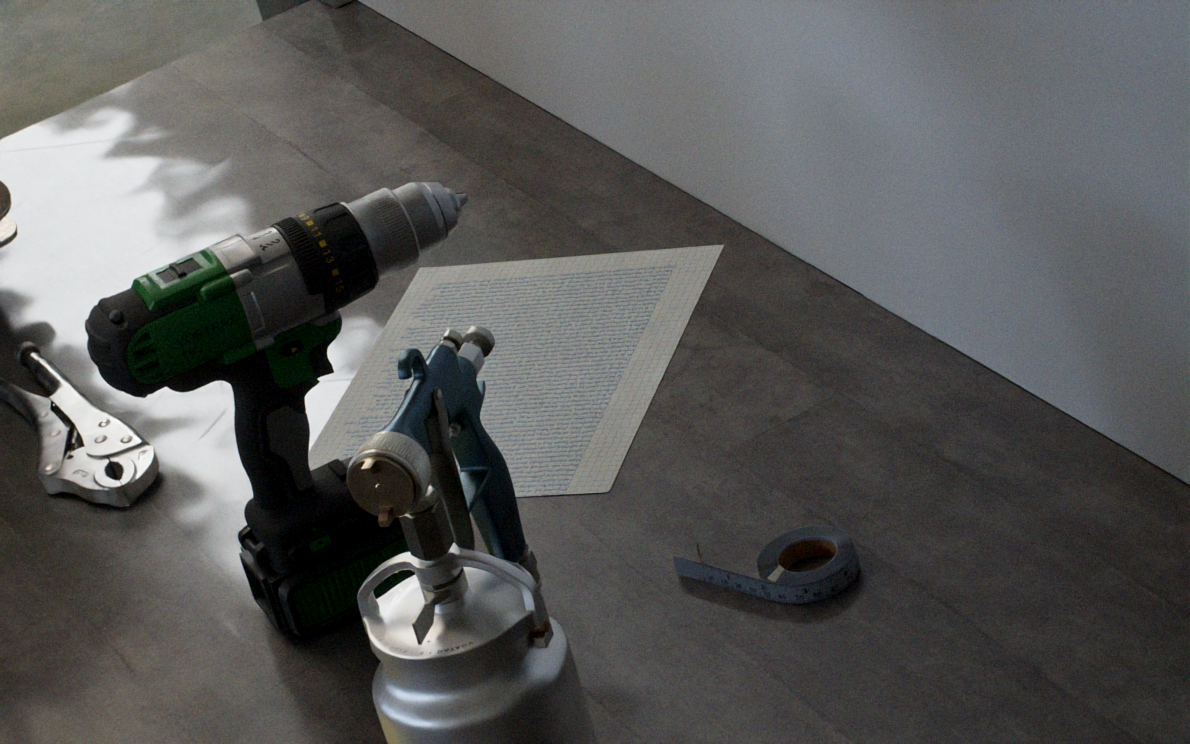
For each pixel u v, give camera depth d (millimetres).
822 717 1608
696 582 1739
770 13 1900
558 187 2194
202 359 1698
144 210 2329
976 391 1835
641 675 1677
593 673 1690
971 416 1814
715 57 1999
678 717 1638
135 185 2371
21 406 2083
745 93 1983
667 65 2072
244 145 2384
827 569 1696
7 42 5246
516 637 1471
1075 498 1718
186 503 1950
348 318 2105
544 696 1481
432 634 1475
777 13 1891
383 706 1494
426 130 2327
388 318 2091
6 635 1870
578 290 2058
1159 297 1640
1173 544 1660
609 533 1803
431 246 1746
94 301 2221
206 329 1689
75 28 5224
